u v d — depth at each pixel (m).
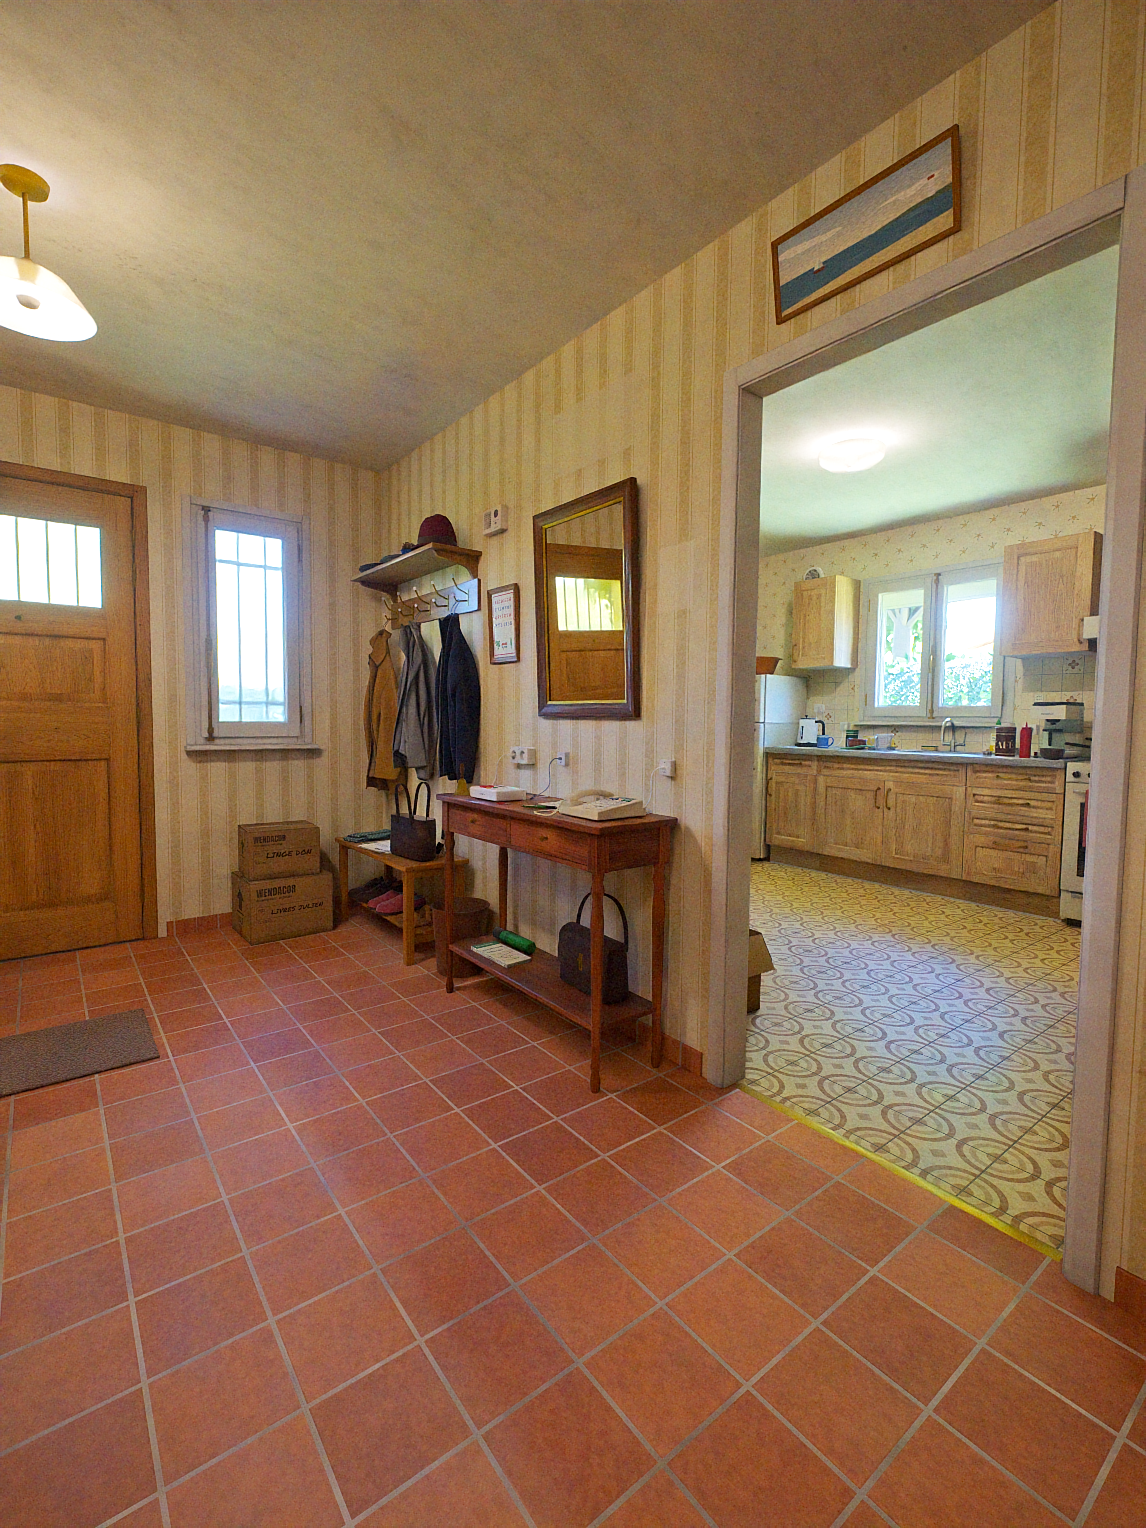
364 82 1.519
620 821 2.050
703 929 2.118
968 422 3.216
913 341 2.534
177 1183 1.627
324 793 3.865
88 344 2.612
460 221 1.943
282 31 1.407
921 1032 2.454
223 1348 1.205
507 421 2.907
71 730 3.152
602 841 1.980
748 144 1.673
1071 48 1.317
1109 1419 1.098
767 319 1.874
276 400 3.062
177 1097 1.991
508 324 2.451
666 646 2.209
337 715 3.886
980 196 1.449
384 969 3.011
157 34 1.416
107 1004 2.621
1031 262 1.404
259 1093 2.016
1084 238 1.333
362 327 2.479
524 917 2.909
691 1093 2.040
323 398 3.038
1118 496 1.270
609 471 2.403
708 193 1.830
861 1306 1.305
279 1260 1.401
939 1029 2.480
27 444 3.003
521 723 2.886
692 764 2.135
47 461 3.048
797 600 5.306
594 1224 1.509
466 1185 1.630
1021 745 3.951
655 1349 1.211
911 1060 2.251
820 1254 1.430
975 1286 1.353
